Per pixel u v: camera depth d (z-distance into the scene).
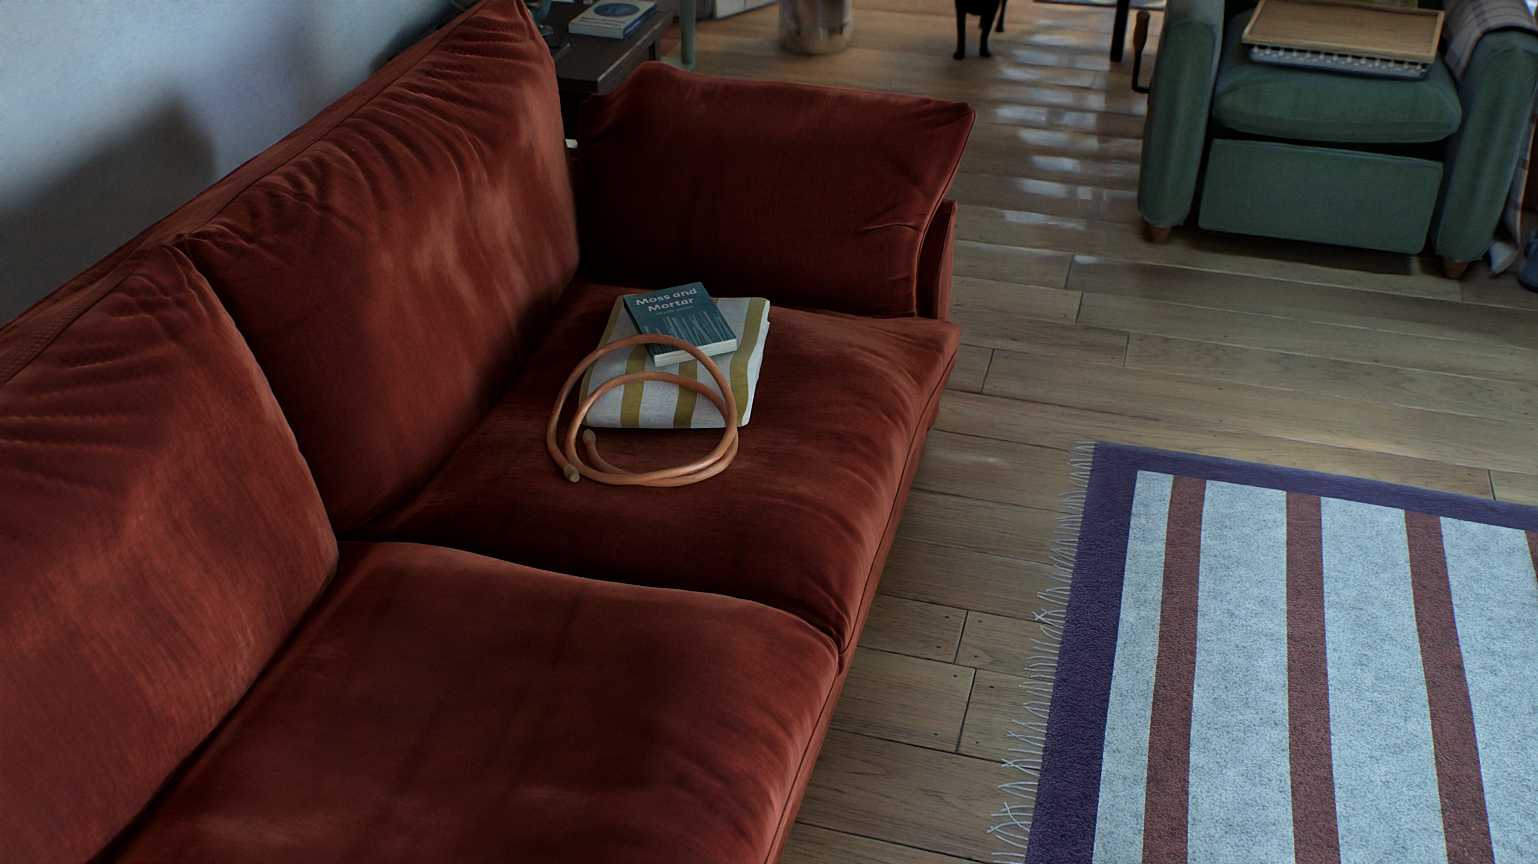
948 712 2.380
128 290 1.813
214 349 1.829
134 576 1.651
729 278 2.644
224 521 1.785
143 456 1.664
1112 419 3.108
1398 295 3.577
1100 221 3.914
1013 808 2.212
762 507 2.047
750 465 2.148
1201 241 3.818
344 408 2.045
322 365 2.013
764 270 2.623
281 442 1.917
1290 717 2.368
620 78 3.263
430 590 1.925
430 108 2.357
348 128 2.245
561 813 1.610
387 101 2.333
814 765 2.282
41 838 1.517
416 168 2.237
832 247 2.591
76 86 2.349
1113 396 3.184
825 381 2.338
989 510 2.837
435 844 1.591
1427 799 2.225
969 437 3.048
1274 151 3.548
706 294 2.396
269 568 1.849
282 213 2.020
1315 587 2.640
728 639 1.826
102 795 1.585
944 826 2.182
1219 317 3.480
